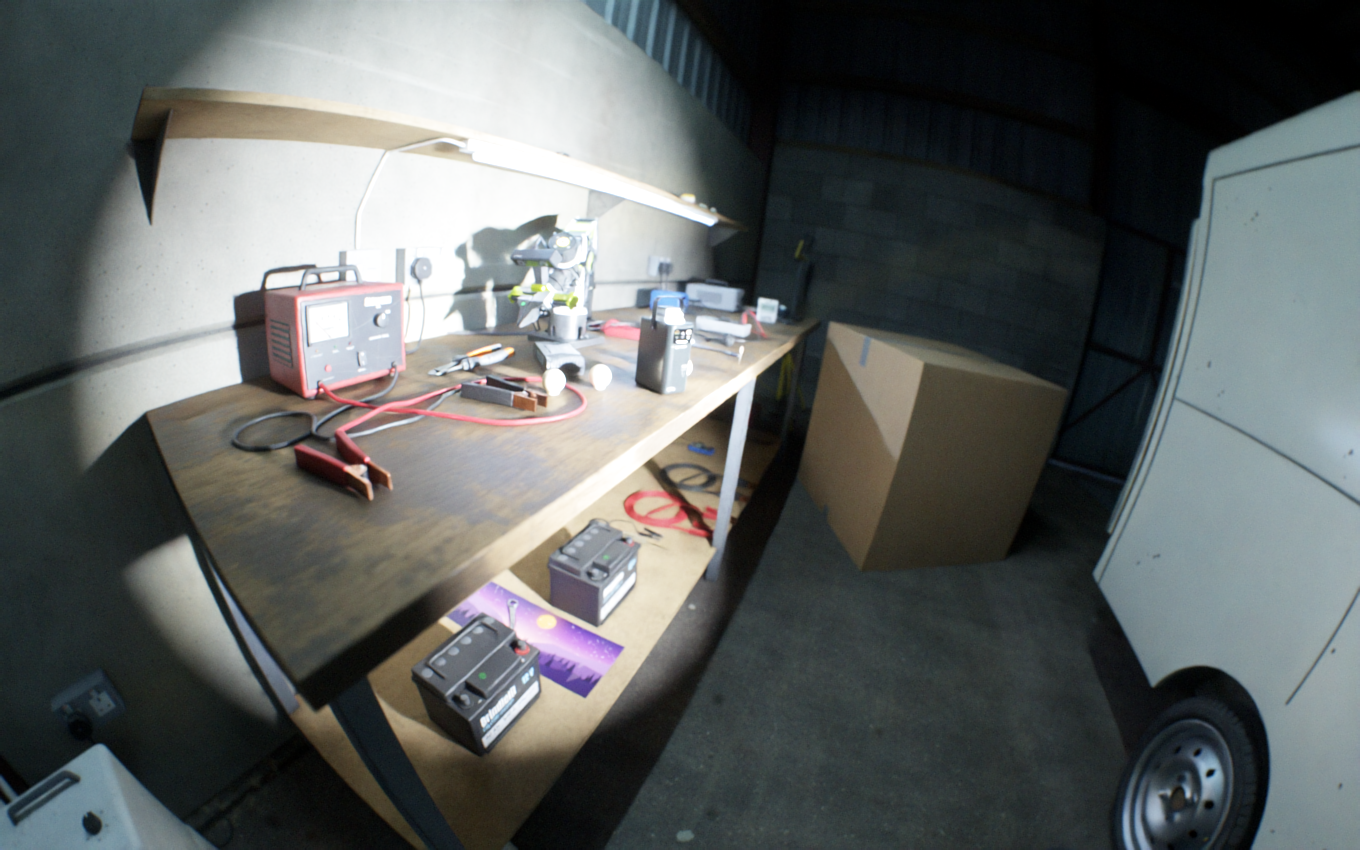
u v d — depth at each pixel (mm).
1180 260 2455
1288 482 416
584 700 974
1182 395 894
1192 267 939
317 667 204
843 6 2939
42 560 231
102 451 357
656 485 2053
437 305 1046
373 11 574
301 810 590
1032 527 2311
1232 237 630
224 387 573
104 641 332
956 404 1602
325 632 229
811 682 1271
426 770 704
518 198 1194
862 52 3101
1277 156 372
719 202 2666
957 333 3381
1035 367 3161
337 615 246
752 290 3891
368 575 290
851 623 1538
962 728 1066
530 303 924
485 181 1060
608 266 1742
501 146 808
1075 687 1145
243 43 380
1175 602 738
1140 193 2486
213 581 583
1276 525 433
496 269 1204
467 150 745
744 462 2398
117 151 264
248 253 564
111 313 342
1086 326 2868
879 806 855
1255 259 541
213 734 533
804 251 3089
